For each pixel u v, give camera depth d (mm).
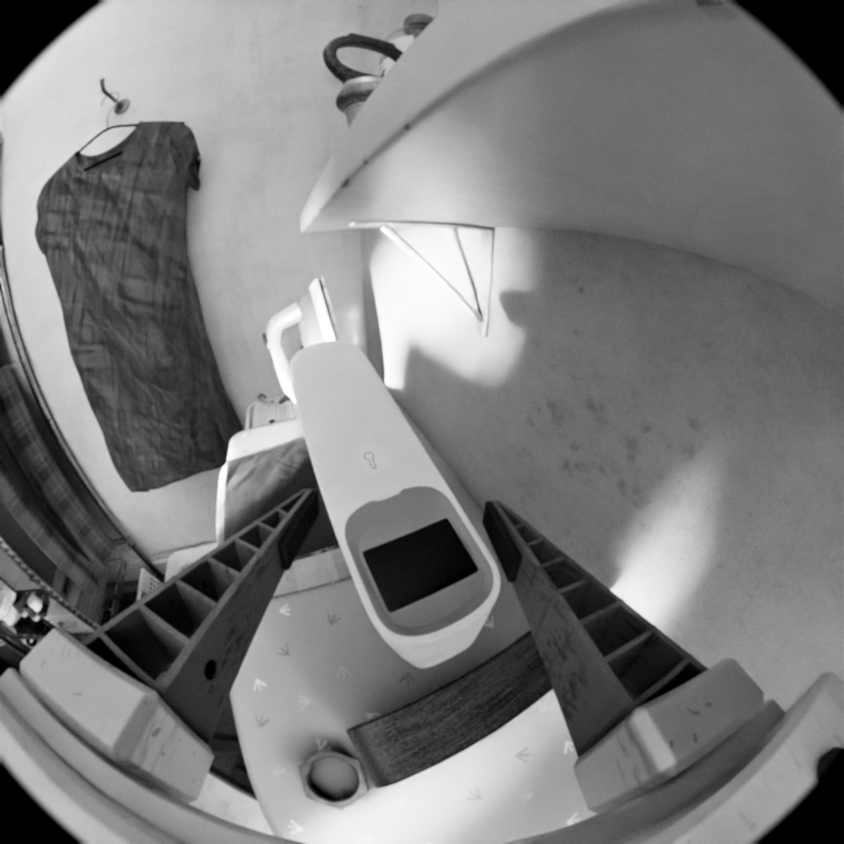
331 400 115
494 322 321
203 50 195
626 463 204
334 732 164
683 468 156
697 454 144
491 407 370
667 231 85
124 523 770
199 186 413
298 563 307
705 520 140
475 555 80
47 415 442
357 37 94
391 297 597
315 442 101
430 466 98
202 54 203
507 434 351
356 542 80
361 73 119
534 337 270
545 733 156
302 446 487
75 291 359
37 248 252
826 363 53
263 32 227
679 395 151
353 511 85
